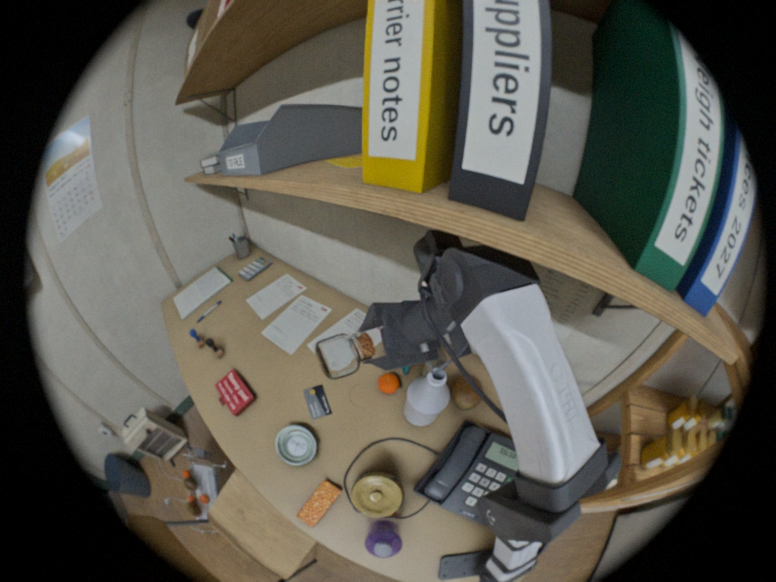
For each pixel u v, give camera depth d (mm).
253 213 860
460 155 120
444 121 139
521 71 69
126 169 286
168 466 353
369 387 479
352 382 486
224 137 656
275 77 400
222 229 865
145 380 486
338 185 165
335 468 306
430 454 344
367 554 140
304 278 806
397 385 459
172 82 275
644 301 74
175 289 682
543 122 81
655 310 69
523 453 102
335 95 371
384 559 131
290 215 695
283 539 205
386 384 455
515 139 96
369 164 156
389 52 95
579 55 117
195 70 207
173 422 610
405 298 603
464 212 125
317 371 501
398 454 345
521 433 110
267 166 238
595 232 130
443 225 136
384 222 502
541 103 75
